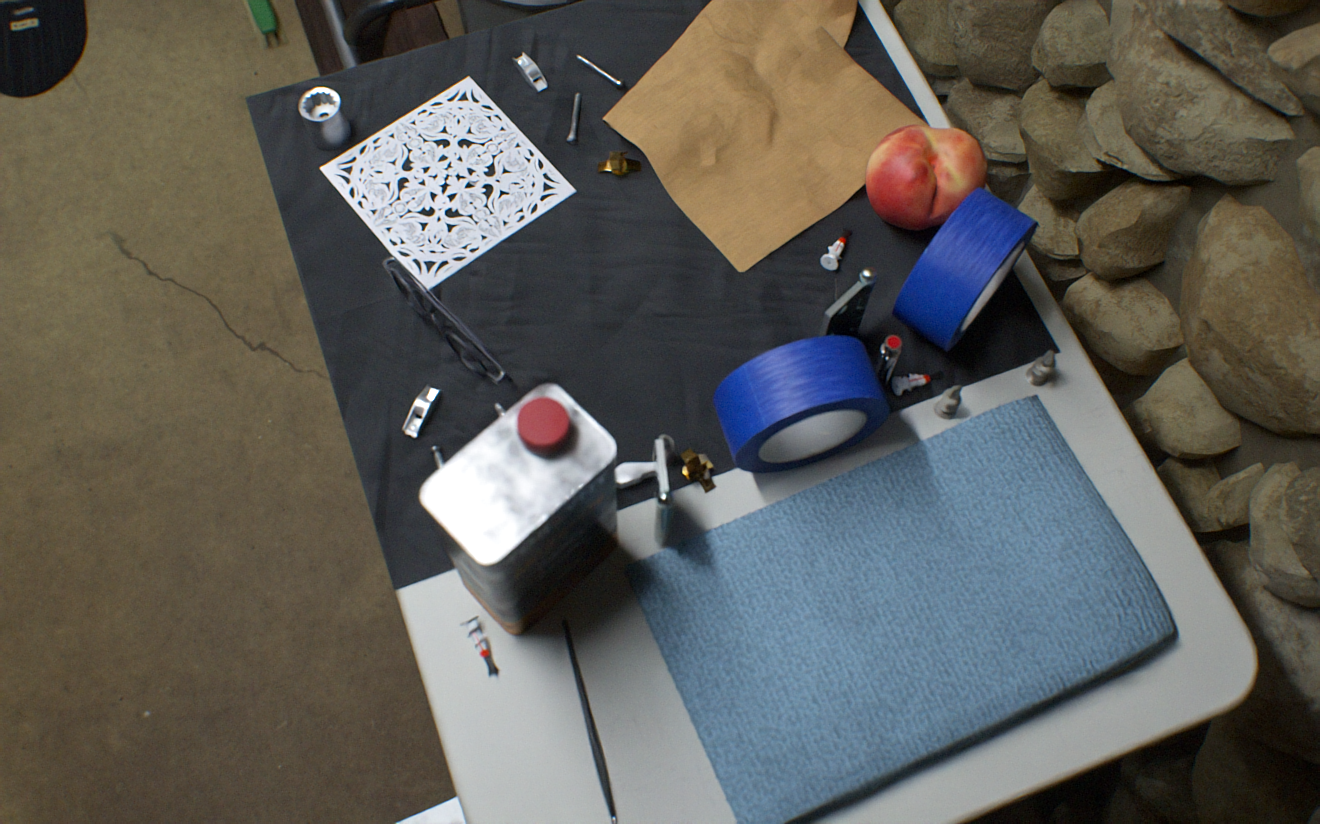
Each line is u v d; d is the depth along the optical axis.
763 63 1.087
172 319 2.007
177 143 2.151
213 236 2.073
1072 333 0.990
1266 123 1.037
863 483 0.911
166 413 1.938
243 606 1.811
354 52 2.150
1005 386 0.968
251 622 1.802
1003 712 0.848
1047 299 1.001
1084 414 0.959
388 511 0.919
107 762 1.717
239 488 1.887
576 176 1.045
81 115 2.173
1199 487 1.230
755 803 0.819
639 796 0.837
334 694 1.760
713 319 0.989
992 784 0.843
